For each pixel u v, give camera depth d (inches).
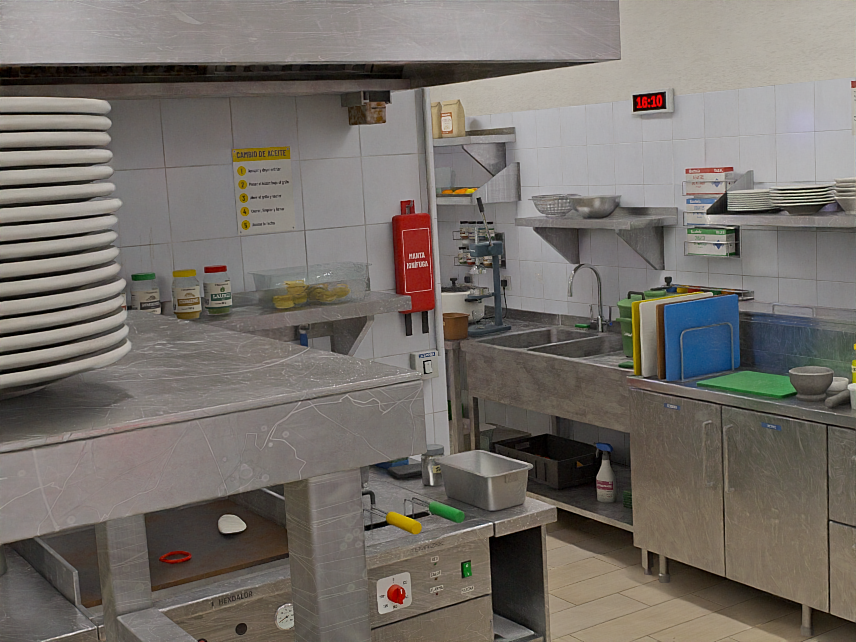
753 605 185.30
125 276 126.13
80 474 19.09
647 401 189.23
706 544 182.11
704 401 179.29
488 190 254.16
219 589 103.41
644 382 188.99
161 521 124.48
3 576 110.04
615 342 232.26
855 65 184.22
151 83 119.34
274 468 20.96
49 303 20.83
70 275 21.33
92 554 114.95
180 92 121.05
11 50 78.75
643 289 229.80
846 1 184.18
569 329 244.77
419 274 144.09
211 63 87.23
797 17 192.17
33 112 20.65
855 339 176.00
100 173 22.14
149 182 126.71
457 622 117.64
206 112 129.52
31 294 21.13
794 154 195.97
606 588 195.95
